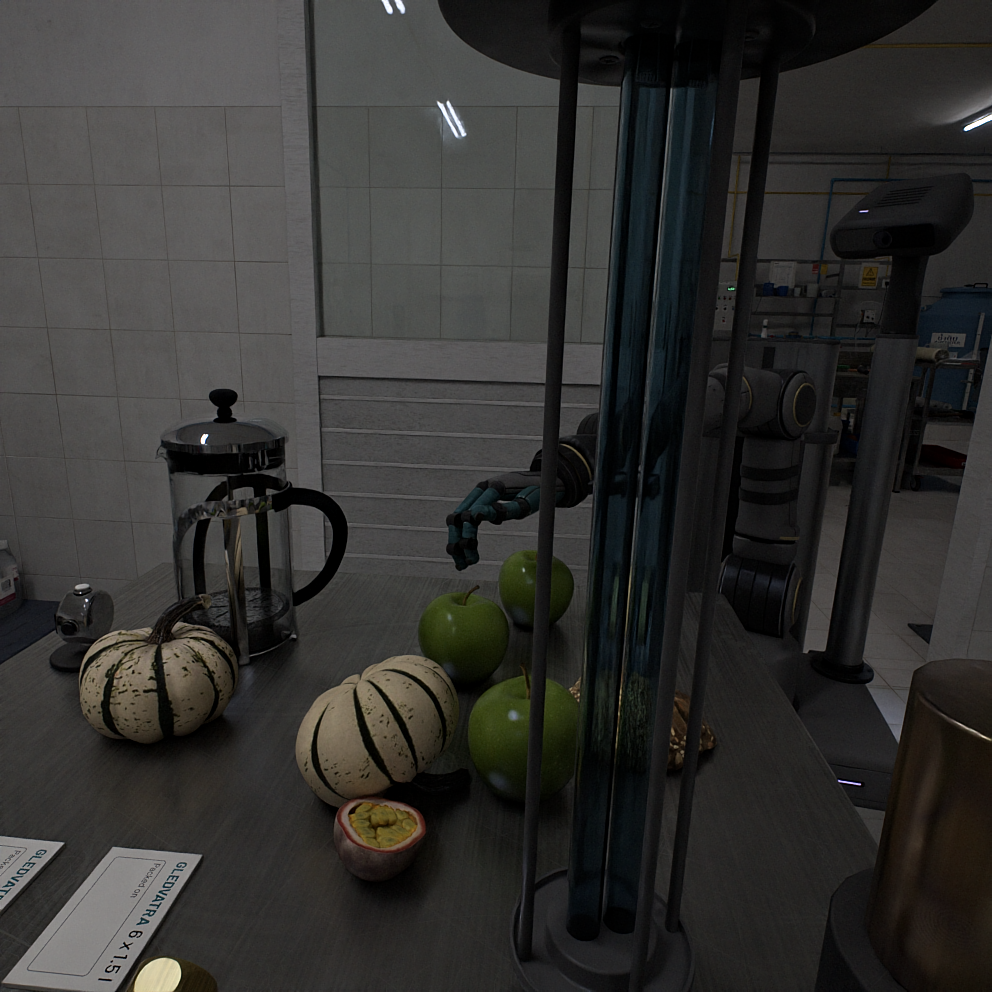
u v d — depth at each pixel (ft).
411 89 6.189
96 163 6.592
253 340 6.880
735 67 0.649
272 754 1.620
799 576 3.064
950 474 15.322
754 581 3.029
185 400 7.099
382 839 1.232
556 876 1.178
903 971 0.416
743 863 1.331
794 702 3.226
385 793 1.498
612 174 6.209
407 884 1.262
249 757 1.607
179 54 6.291
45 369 7.153
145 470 7.332
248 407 7.057
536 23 0.789
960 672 0.427
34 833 1.360
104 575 7.689
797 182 24.952
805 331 26.184
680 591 0.781
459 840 1.370
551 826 1.414
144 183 6.598
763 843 1.383
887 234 2.844
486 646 1.849
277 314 6.794
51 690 1.865
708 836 1.398
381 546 7.160
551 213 6.336
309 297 6.551
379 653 2.111
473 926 1.179
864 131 21.328
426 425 6.800
